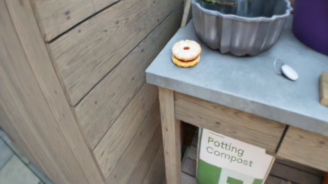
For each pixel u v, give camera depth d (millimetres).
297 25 463
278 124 349
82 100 375
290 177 827
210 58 429
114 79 461
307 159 349
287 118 306
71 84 341
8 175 1211
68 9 303
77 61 344
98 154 454
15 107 642
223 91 344
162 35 674
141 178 736
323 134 286
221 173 724
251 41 374
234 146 618
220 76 376
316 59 401
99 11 384
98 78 407
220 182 758
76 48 336
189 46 418
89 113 400
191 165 927
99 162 463
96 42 381
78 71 351
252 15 533
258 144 398
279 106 304
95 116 420
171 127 504
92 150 435
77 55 341
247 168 648
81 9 329
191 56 388
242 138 411
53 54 294
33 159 1123
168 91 438
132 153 625
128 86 526
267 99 318
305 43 446
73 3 310
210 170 743
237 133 411
